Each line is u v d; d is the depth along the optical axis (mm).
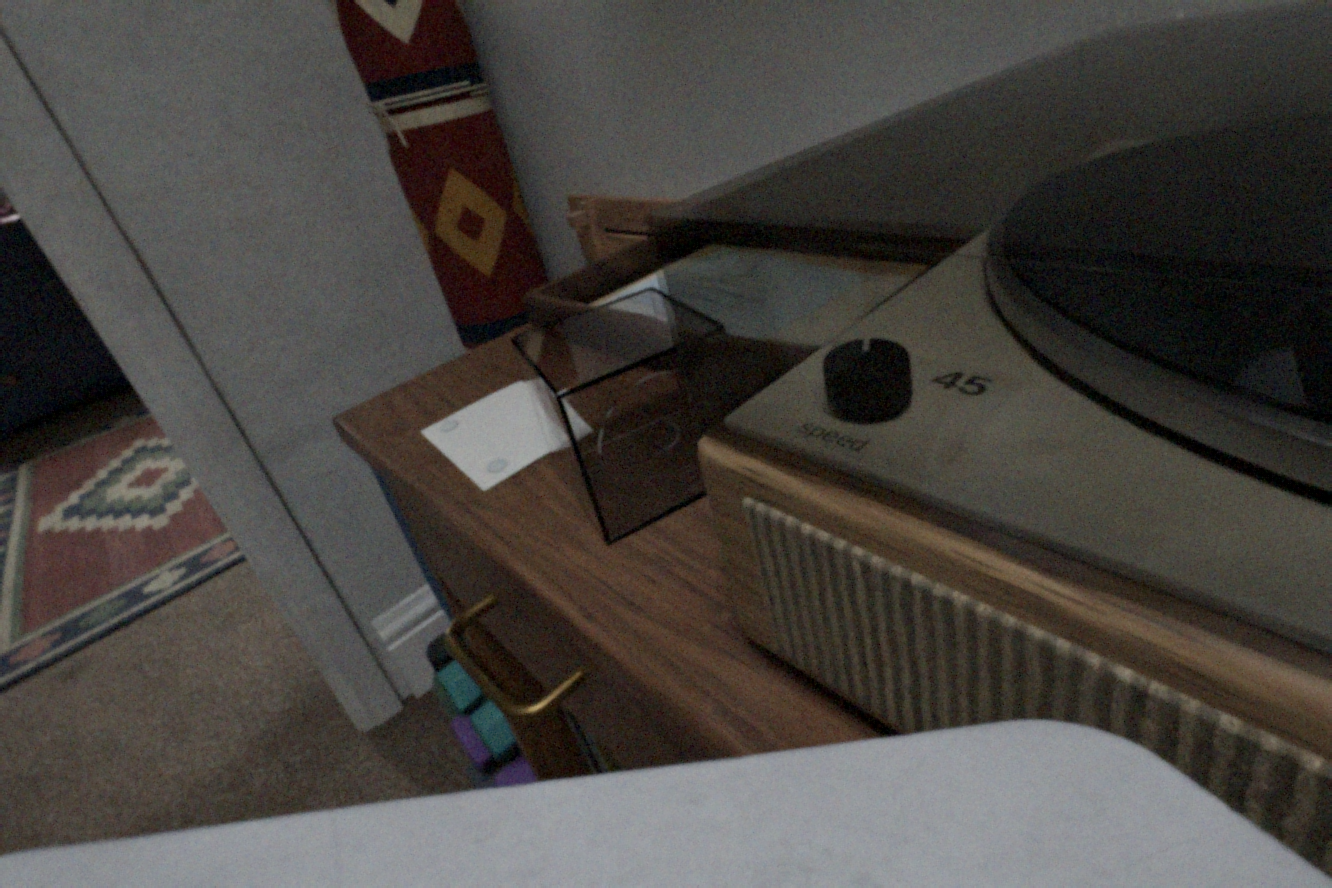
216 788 1040
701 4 653
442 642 921
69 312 2631
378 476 905
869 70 561
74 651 1387
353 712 1060
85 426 2545
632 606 255
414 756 1025
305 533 972
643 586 264
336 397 970
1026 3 458
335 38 890
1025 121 493
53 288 2588
